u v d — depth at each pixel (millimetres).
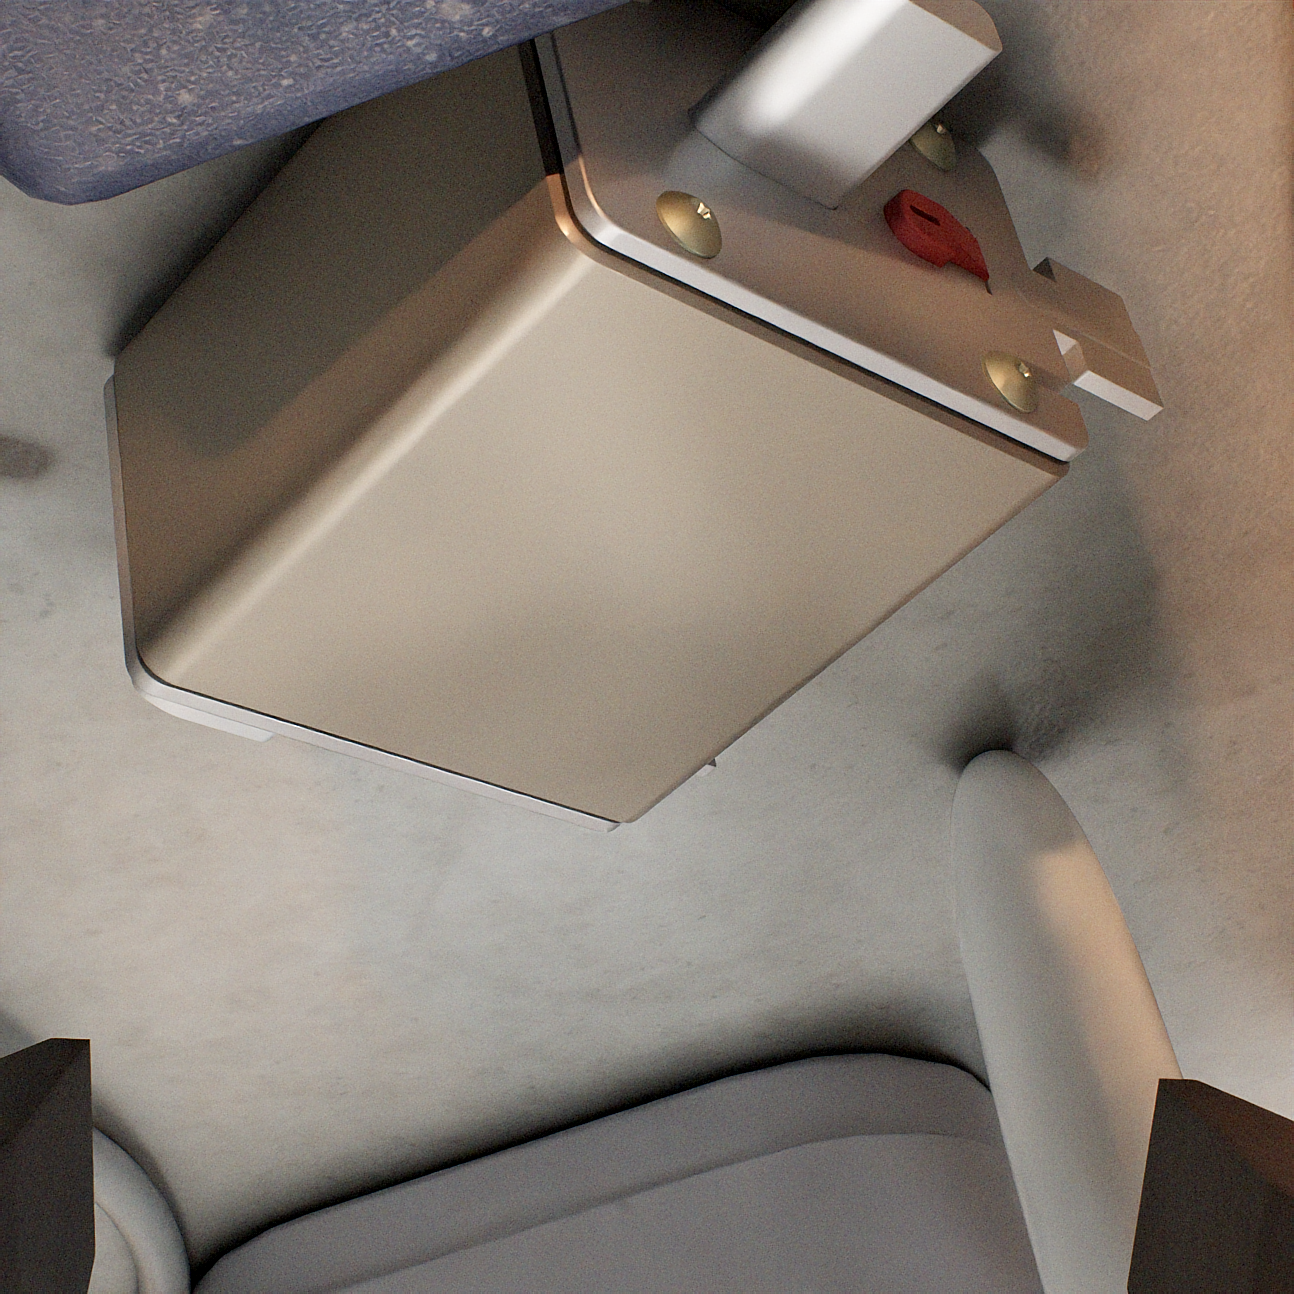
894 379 172
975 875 253
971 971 250
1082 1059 237
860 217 179
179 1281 314
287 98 147
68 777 242
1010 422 177
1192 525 241
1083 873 250
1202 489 237
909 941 292
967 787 260
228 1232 319
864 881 280
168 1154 301
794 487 178
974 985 249
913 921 288
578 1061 300
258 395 179
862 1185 294
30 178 150
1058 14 190
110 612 224
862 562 186
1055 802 257
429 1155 312
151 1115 293
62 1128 100
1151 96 198
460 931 274
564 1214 303
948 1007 305
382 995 281
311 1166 309
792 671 195
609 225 157
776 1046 305
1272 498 239
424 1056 293
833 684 251
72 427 206
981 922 250
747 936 285
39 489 211
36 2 139
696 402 169
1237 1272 96
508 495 173
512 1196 307
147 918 262
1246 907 298
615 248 158
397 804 254
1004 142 199
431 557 177
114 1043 280
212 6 142
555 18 147
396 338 168
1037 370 184
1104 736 266
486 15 145
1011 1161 241
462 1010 287
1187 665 258
